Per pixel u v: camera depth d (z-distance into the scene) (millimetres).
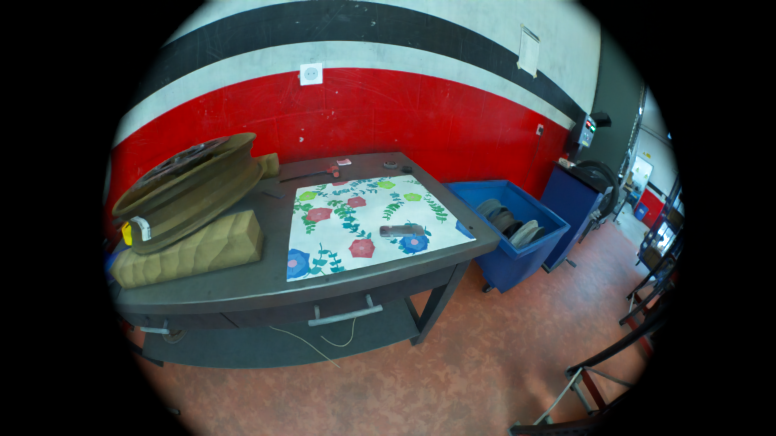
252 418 418
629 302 846
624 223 2337
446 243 356
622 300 896
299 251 313
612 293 995
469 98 759
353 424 523
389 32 479
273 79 461
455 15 461
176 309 177
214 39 243
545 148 1179
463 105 776
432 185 561
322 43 441
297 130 620
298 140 646
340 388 662
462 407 592
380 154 780
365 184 534
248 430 355
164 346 370
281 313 324
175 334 451
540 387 588
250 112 498
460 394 649
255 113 509
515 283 941
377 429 514
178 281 205
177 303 173
